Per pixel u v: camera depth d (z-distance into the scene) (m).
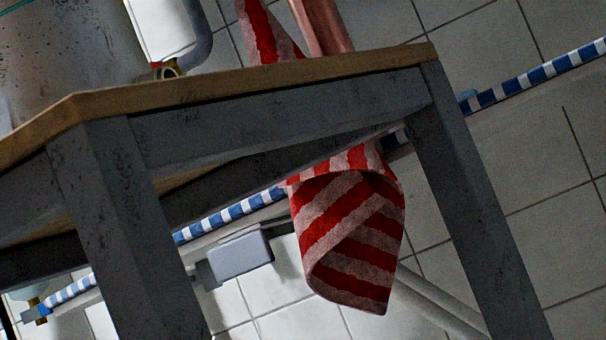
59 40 0.852
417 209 1.869
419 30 1.850
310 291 1.941
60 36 0.853
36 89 0.848
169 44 2.006
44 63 0.849
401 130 1.336
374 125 0.966
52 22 0.854
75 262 1.071
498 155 1.818
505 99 1.299
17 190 0.667
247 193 1.047
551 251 1.797
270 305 1.968
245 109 0.743
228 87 0.735
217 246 1.572
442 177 0.937
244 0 1.346
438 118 0.931
